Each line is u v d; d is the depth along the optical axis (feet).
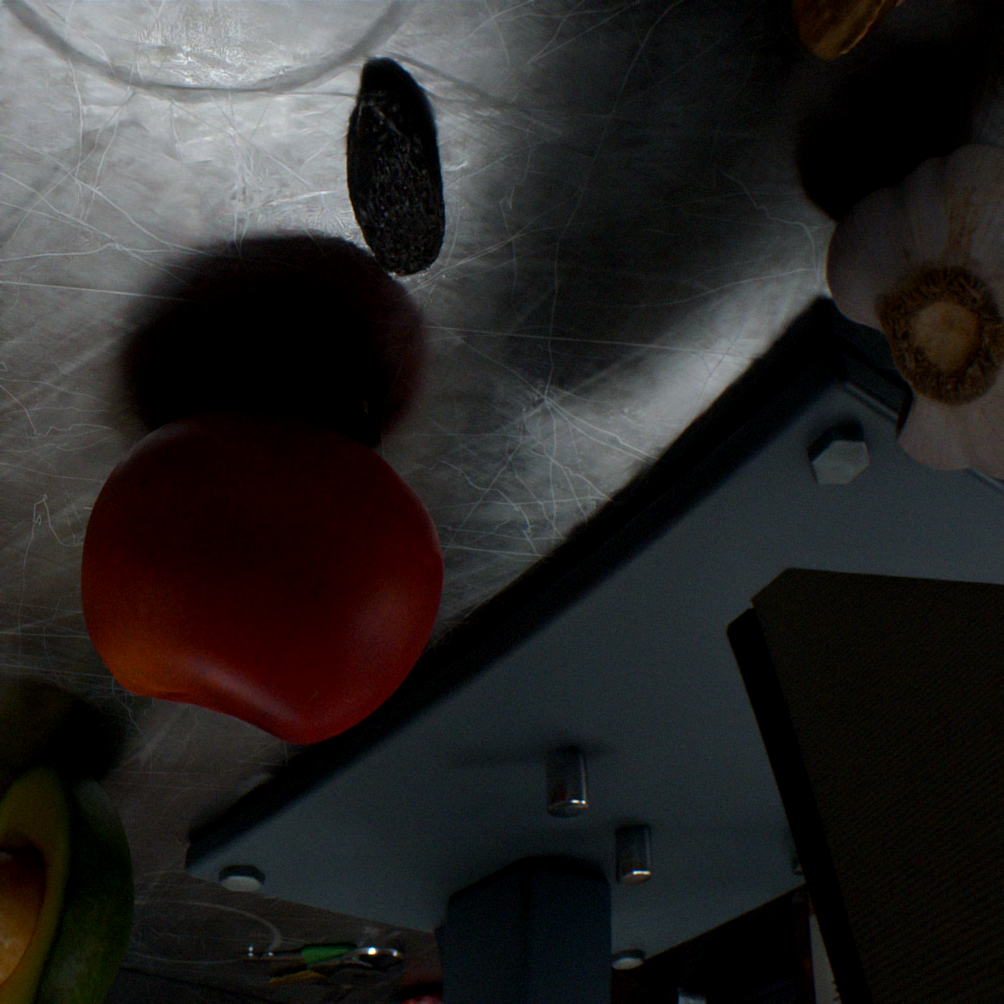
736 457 0.792
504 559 0.950
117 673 0.803
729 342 0.759
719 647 0.933
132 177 0.746
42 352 0.862
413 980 1.690
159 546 0.755
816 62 0.603
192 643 0.740
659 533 0.849
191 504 0.756
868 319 0.610
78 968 1.089
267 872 1.339
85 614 0.816
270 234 0.761
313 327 0.809
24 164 0.751
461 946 1.275
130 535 0.773
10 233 0.791
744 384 0.782
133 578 0.763
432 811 1.187
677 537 0.843
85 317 0.833
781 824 1.155
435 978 1.677
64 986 1.078
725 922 1.369
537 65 0.646
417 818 1.202
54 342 0.854
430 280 0.766
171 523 0.756
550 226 0.721
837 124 0.627
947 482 0.759
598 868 1.259
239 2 0.652
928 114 0.606
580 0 0.613
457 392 0.831
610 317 0.762
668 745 1.052
